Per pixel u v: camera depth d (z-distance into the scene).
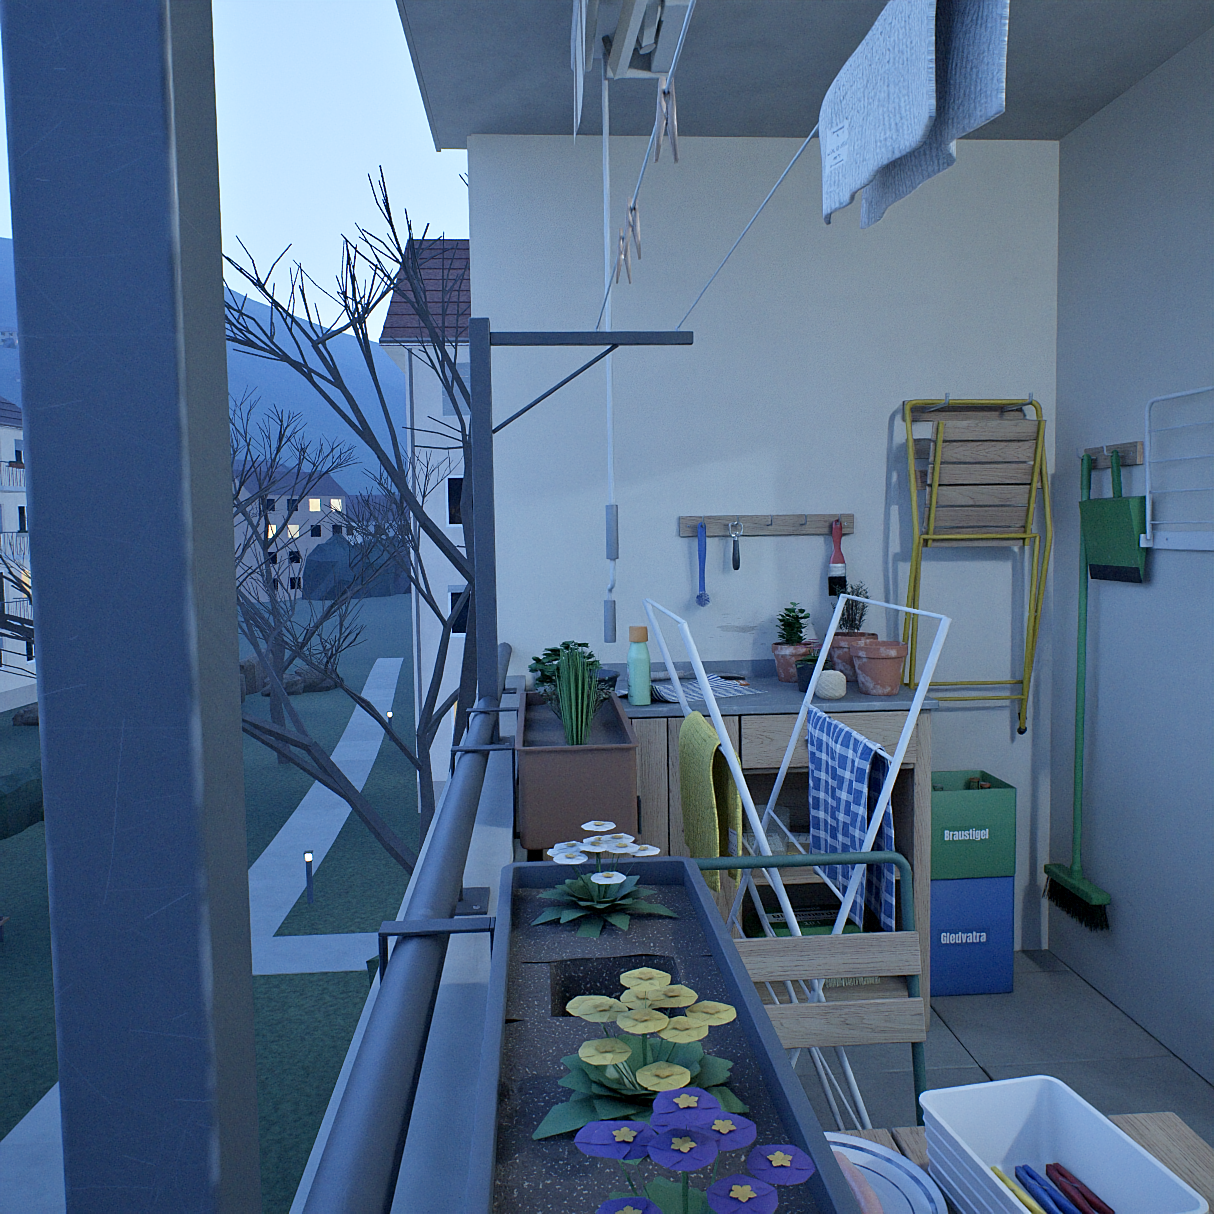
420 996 0.748
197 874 0.263
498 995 0.689
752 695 2.736
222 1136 0.272
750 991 0.689
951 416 3.056
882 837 1.675
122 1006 0.264
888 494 3.077
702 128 2.905
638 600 3.045
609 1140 0.445
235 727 0.291
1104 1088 2.421
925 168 0.799
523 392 2.979
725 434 3.030
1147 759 2.662
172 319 0.253
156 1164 0.267
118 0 0.247
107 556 0.256
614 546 2.285
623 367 2.995
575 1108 0.583
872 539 3.083
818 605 3.085
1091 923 2.800
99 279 0.251
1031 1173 0.947
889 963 1.483
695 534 3.026
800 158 2.990
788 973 1.472
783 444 3.044
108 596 0.257
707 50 2.428
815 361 3.034
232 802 0.287
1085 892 2.825
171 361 0.254
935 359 3.059
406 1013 0.713
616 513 2.284
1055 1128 0.975
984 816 2.862
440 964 0.828
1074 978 3.005
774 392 3.032
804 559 3.072
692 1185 0.525
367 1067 0.641
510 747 1.541
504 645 2.944
